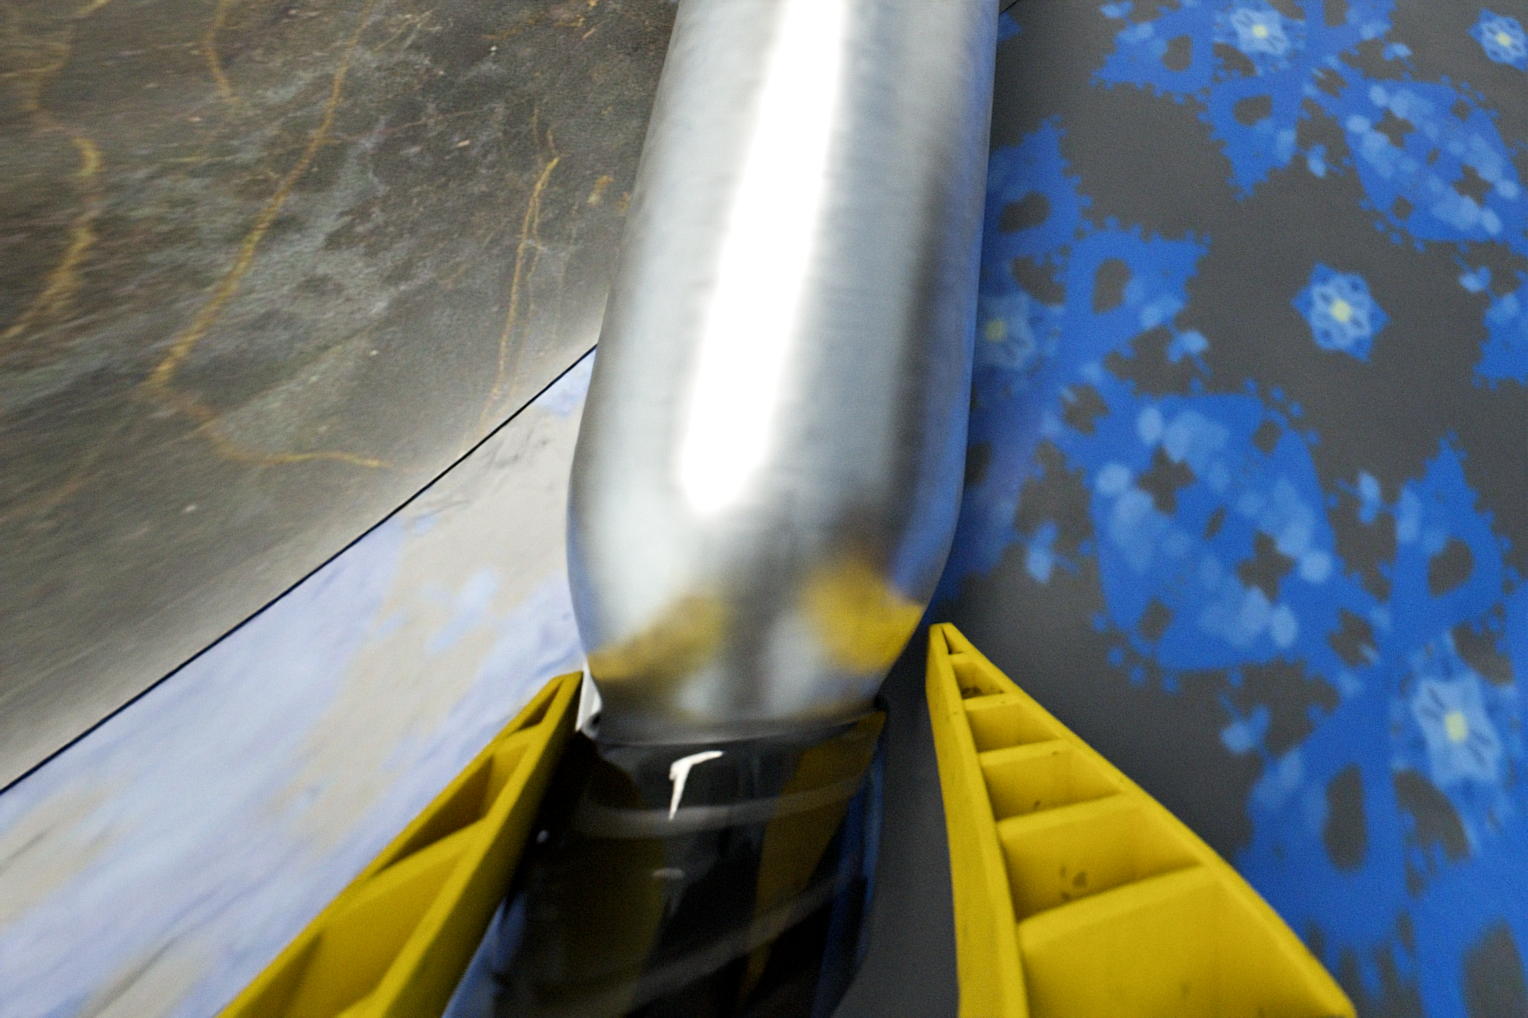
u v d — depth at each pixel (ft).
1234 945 0.325
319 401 0.555
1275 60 0.914
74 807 0.485
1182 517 0.645
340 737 0.492
